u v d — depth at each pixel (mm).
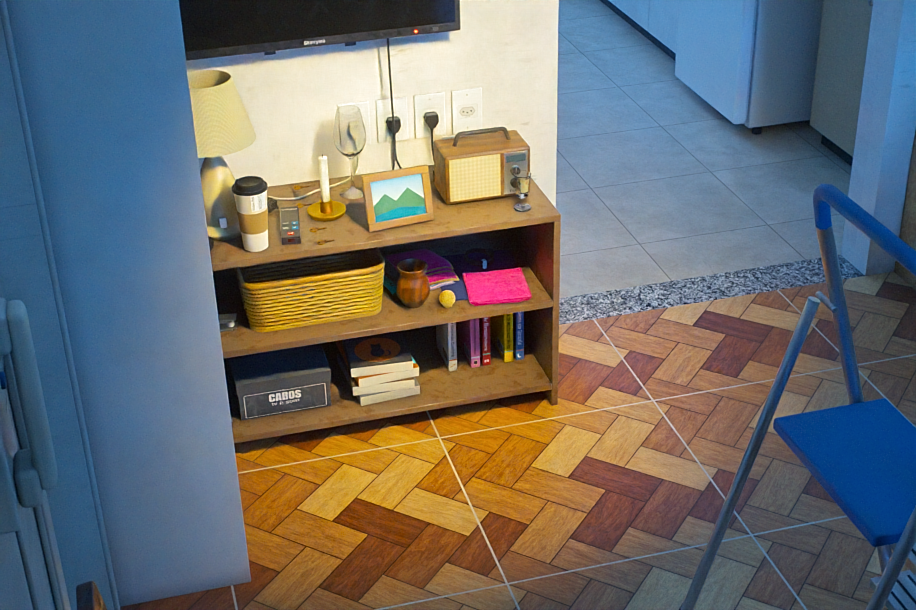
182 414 2826
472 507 3289
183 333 2738
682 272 4280
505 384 3625
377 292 3433
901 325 3966
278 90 3461
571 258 4381
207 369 2791
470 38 3527
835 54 4813
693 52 5386
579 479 3374
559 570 3084
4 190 2377
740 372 3773
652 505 3277
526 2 3520
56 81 2435
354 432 3575
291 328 3413
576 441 3513
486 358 3698
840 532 3171
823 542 3142
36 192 2401
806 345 3886
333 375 3686
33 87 2430
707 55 5266
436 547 3165
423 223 3359
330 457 3482
